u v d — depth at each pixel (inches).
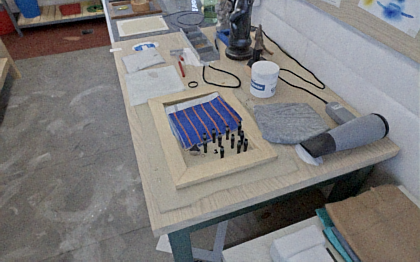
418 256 25.90
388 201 30.04
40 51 126.43
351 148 32.20
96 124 89.39
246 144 30.67
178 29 56.92
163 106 38.12
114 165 76.82
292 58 47.28
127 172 74.98
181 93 39.27
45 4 152.41
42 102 98.33
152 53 48.54
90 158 78.82
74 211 66.57
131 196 69.43
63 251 59.58
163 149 31.46
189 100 39.01
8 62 103.33
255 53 43.59
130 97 39.83
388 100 32.78
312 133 32.15
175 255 32.87
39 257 58.71
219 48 50.64
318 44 42.08
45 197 69.54
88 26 146.18
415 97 29.64
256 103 38.62
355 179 36.52
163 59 47.08
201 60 45.20
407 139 31.65
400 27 28.34
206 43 51.64
